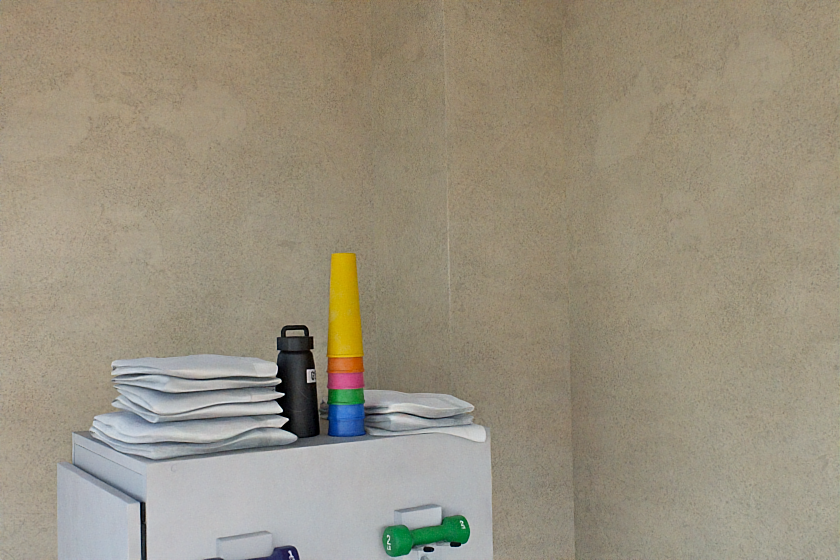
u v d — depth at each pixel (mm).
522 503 2543
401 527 1508
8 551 2194
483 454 1662
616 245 2501
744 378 2157
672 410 2338
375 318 2753
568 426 2642
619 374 2492
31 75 2259
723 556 2208
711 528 2237
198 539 1376
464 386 2453
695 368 2277
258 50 2583
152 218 2406
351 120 2734
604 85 2538
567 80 2662
